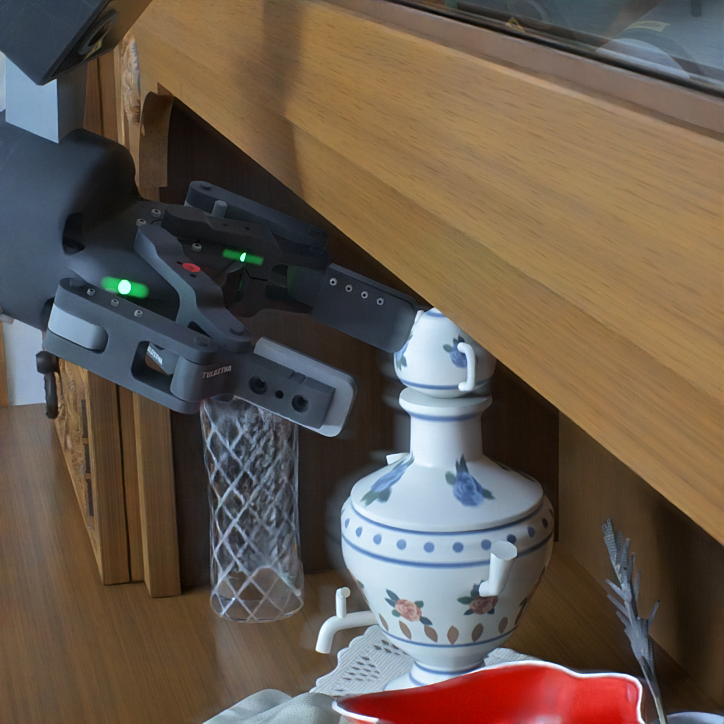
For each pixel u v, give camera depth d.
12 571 1.337
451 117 0.473
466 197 0.466
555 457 1.345
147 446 1.254
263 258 0.698
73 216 0.658
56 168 0.654
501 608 1.041
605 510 1.260
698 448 0.347
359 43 0.560
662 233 0.345
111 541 1.299
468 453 1.046
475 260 0.476
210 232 0.686
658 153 0.343
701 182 0.326
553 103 0.397
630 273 0.363
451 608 1.029
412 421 1.053
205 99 0.878
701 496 0.347
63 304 0.618
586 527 1.300
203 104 0.885
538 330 0.432
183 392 0.615
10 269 0.655
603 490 1.260
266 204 1.244
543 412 1.334
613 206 0.368
